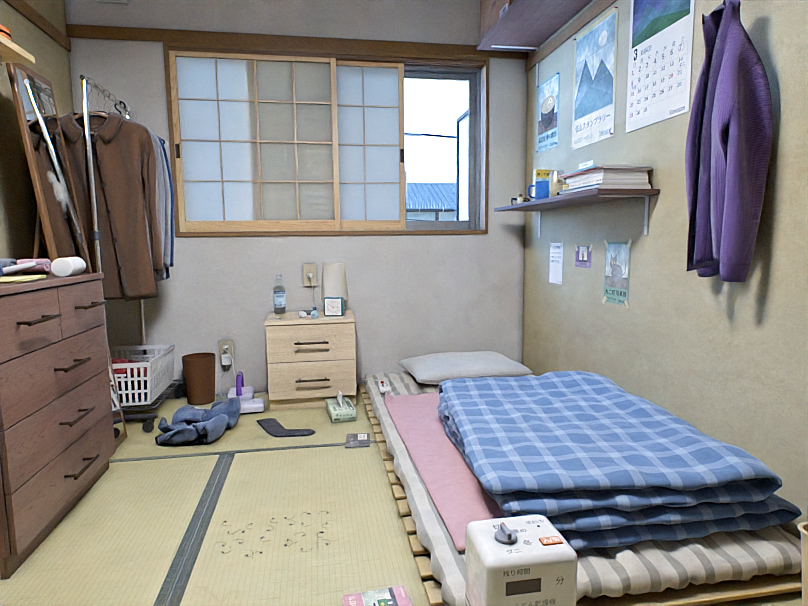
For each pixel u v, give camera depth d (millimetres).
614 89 2172
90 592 1283
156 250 2308
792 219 1388
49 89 2075
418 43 2902
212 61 2773
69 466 1623
